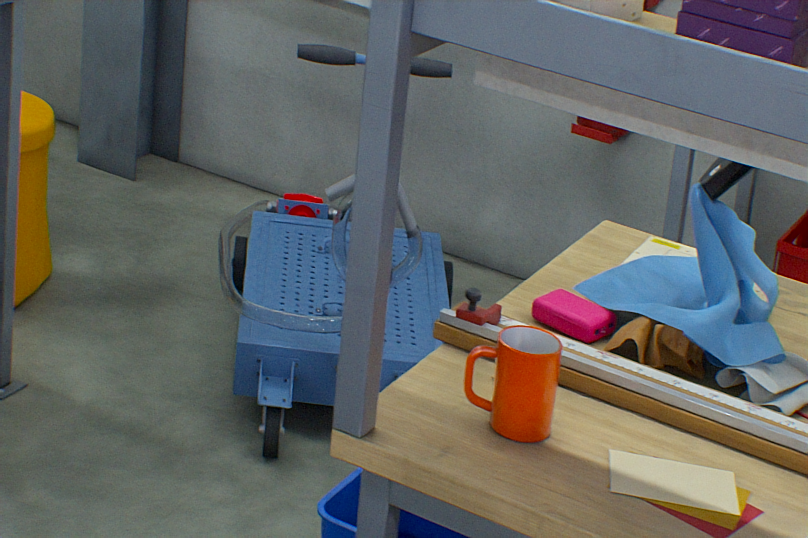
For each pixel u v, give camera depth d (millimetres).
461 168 5407
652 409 2285
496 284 5327
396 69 2013
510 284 5341
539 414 2170
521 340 2219
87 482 4006
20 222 4712
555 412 2266
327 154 5619
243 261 4970
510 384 2161
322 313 4454
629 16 2093
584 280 2670
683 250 2688
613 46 1914
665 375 2353
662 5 5012
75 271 5008
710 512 2088
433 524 3102
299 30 5576
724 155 2083
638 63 1905
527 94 2184
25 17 6065
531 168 5299
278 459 4210
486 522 2109
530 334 2217
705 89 1876
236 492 4050
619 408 2301
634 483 2124
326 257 4803
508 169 5335
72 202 5456
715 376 2429
